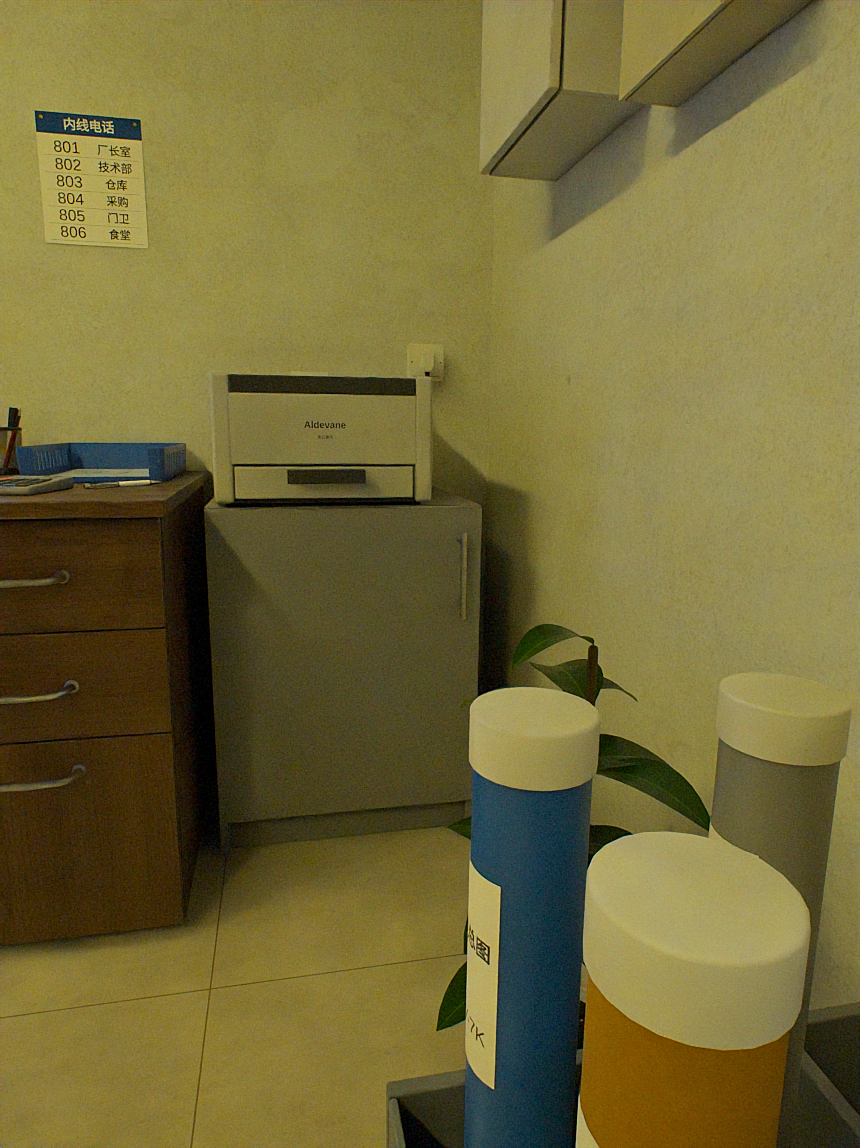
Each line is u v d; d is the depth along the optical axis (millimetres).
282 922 1264
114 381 1654
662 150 990
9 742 1099
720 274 869
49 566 1062
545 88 994
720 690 408
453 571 1418
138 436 1687
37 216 1562
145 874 1181
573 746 345
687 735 970
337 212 1680
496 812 358
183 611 1307
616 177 1124
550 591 1452
